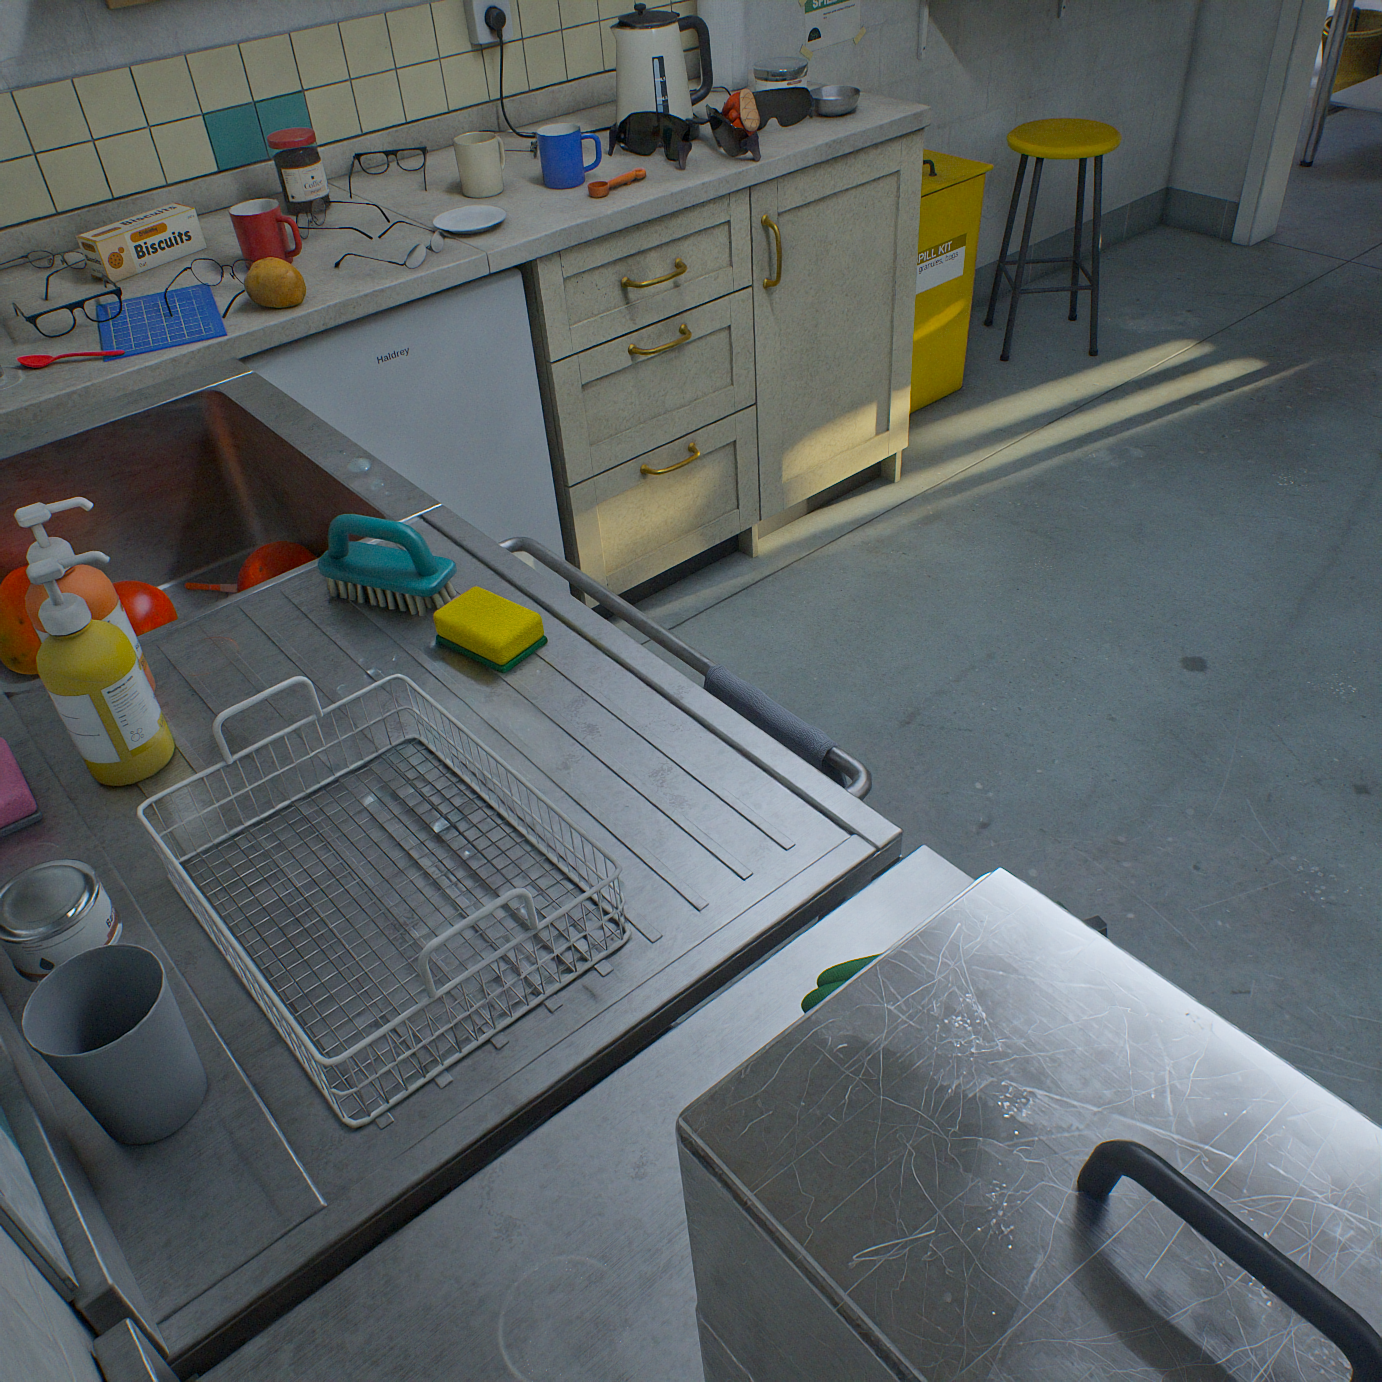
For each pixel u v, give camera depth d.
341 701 1.023
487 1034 0.839
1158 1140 0.450
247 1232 0.739
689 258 2.348
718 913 0.915
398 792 1.040
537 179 2.329
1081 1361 0.393
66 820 1.031
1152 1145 0.449
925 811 2.222
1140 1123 0.456
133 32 2.099
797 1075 0.480
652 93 2.387
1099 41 3.742
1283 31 3.810
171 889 0.970
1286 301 3.835
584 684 1.135
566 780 1.035
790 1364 0.485
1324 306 3.789
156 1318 0.702
